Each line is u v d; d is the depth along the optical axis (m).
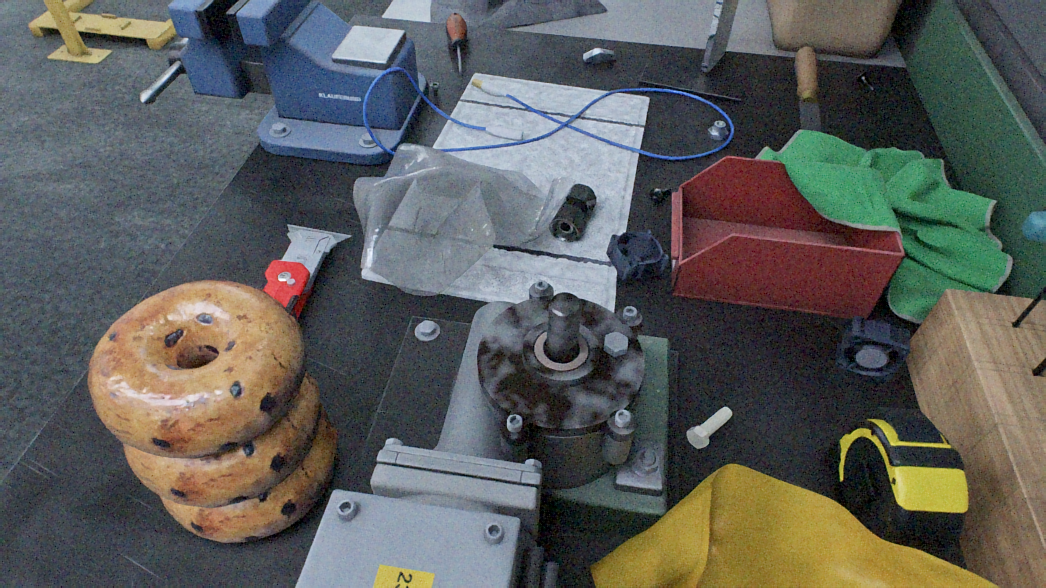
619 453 0.357
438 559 0.240
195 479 0.358
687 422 0.480
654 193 0.643
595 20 0.957
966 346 0.444
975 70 0.680
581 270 0.577
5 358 1.604
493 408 0.361
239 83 0.689
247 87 0.702
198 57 0.665
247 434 0.350
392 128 0.688
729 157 0.576
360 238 0.603
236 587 0.395
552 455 0.363
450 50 0.844
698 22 0.961
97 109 2.332
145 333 0.357
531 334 0.376
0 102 2.342
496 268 0.575
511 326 0.388
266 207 0.628
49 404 1.520
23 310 1.706
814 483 0.451
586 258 0.587
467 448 0.344
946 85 0.734
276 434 0.374
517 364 0.370
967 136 0.678
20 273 1.793
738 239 0.509
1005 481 0.388
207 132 2.259
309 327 0.530
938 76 0.755
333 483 0.441
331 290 0.558
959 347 0.452
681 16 0.973
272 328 0.365
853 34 0.877
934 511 0.368
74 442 0.456
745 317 0.551
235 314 0.367
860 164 0.672
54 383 1.559
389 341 0.523
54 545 0.409
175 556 0.406
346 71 0.648
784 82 0.812
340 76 0.652
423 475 0.317
